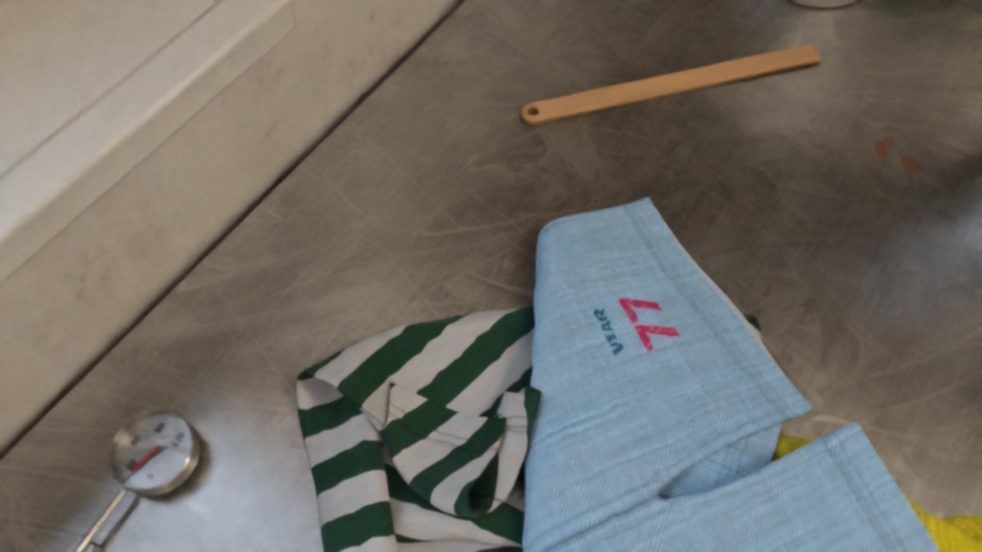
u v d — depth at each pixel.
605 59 0.615
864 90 0.605
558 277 0.483
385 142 0.568
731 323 0.482
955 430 0.468
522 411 0.442
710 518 0.400
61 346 0.465
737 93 0.600
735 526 0.398
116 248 0.462
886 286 0.517
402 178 0.552
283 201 0.540
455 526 0.417
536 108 0.581
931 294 0.515
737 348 0.470
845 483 0.402
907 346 0.496
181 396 0.468
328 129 0.598
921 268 0.525
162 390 0.469
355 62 0.581
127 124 0.382
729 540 0.397
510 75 0.604
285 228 0.529
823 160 0.570
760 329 0.495
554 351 0.456
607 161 0.564
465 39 0.623
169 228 0.495
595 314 0.470
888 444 0.463
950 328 0.503
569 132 0.577
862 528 0.395
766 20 0.642
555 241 0.502
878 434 0.466
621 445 0.426
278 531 0.430
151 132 0.393
